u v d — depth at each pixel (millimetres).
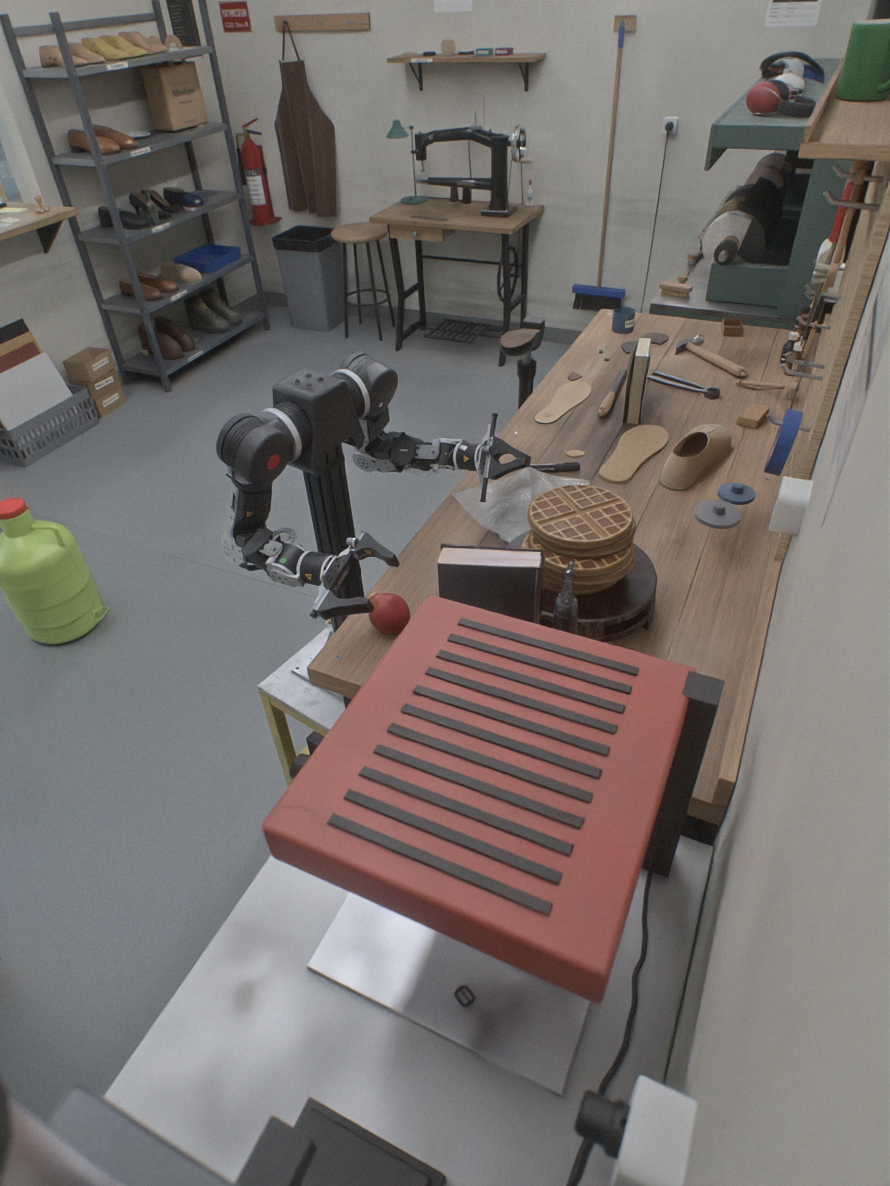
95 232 3863
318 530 1585
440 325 4575
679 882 1024
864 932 248
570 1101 836
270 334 4869
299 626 2704
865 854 273
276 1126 572
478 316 4674
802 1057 284
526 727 782
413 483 3405
